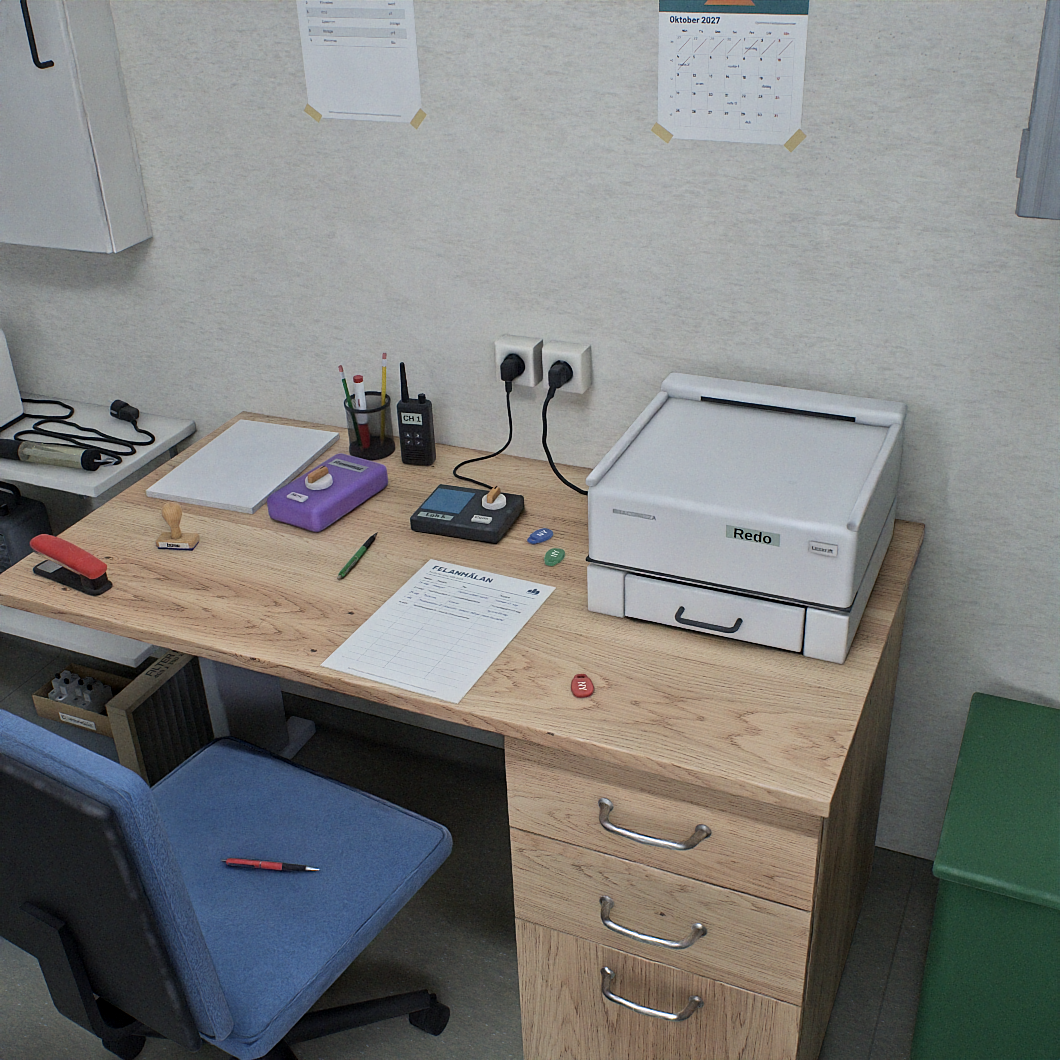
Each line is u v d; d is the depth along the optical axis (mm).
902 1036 2009
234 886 1719
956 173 1697
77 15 2062
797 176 1787
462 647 1709
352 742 2704
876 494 1650
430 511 1991
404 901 1725
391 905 1701
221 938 1629
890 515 1842
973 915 1703
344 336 2248
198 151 2191
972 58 1623
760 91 1751
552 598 1809
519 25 1850
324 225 2155
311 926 1649
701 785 1487
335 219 2140
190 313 2371
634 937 1621
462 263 2078
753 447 1758
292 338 2299
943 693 2084
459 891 2318
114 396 2558
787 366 1928
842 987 2097
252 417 2400
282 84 2060
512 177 1969
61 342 2549
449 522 1959
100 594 1862
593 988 1774
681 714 1567
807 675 1627
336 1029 1957
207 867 1745
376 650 1710
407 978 2149
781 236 1837
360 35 1961
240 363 2378
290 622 1781
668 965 1690
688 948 1656
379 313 2194
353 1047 2032
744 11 1710
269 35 2028
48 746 1314
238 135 2141
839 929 1903
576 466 2169
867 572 1704
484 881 2338
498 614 1776
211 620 1793
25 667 2994
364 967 2173
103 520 2065
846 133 1732
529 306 2064
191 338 2400
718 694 1599
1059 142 1309
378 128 2025
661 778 1535
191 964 1401
